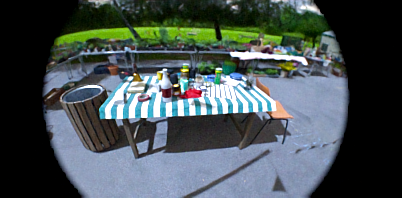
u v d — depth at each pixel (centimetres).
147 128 184.9
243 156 150.5
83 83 310.1
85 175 115.1
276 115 152.9
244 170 134.4
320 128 195.7
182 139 170.3
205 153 152.8
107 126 137.3
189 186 118.2
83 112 113.2
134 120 198.5
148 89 130.4
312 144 165.5
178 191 113.4
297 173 128.5
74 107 107.6
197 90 123.4
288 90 327.2
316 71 540.6
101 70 369.1
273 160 145.2
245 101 117.9
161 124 193.9
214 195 111.4
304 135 181.5
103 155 139.8
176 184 119.2
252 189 116.1
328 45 801.2
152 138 169.1
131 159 139.5
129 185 114.1
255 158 148.0
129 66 445.8
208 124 198.7
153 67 443.7
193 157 147.3
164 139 168.8
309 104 266.7
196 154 151.1
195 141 168.3
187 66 152.5
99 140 134.5
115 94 111.3
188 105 108.2
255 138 176.6
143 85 130.1
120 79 339.8
